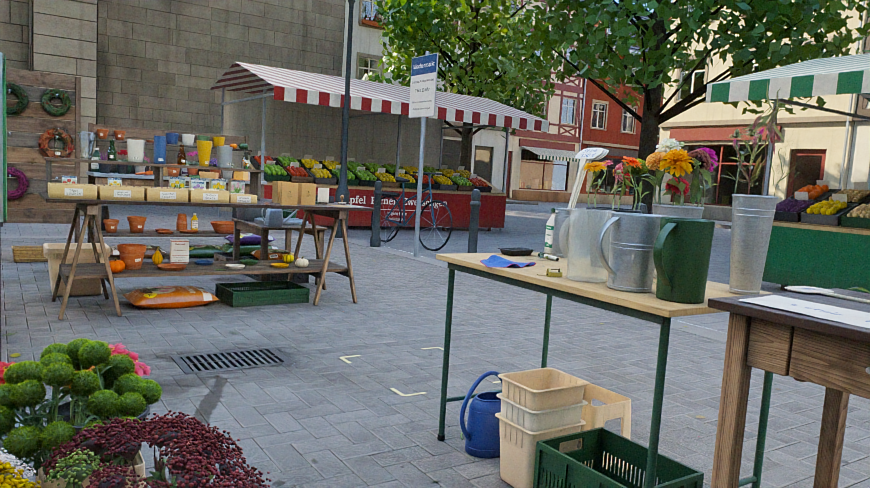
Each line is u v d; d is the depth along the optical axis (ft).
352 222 38.587
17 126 20.782
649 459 5.913
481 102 43.972
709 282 7.438
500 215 44.446
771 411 10.787
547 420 7.286
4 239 25.473
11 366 4.994
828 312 4.659
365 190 38.792
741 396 5.014
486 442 8.246
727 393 5.060
